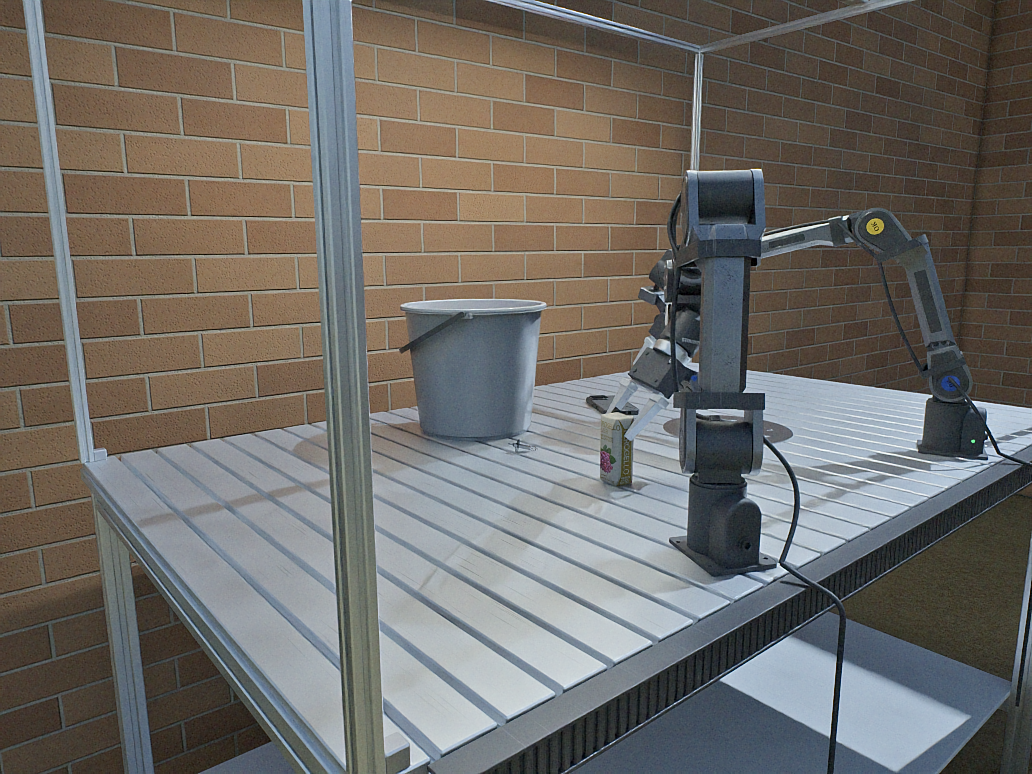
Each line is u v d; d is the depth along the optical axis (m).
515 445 1.251
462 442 1.328
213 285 1.462
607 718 0.577
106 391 1.372
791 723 1.511
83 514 1.378
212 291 1.462
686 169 2.271
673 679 0.624
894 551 0.888
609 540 0.874
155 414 1.430
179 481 1.116
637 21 2.057
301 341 1.590
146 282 1.387
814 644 1.811
